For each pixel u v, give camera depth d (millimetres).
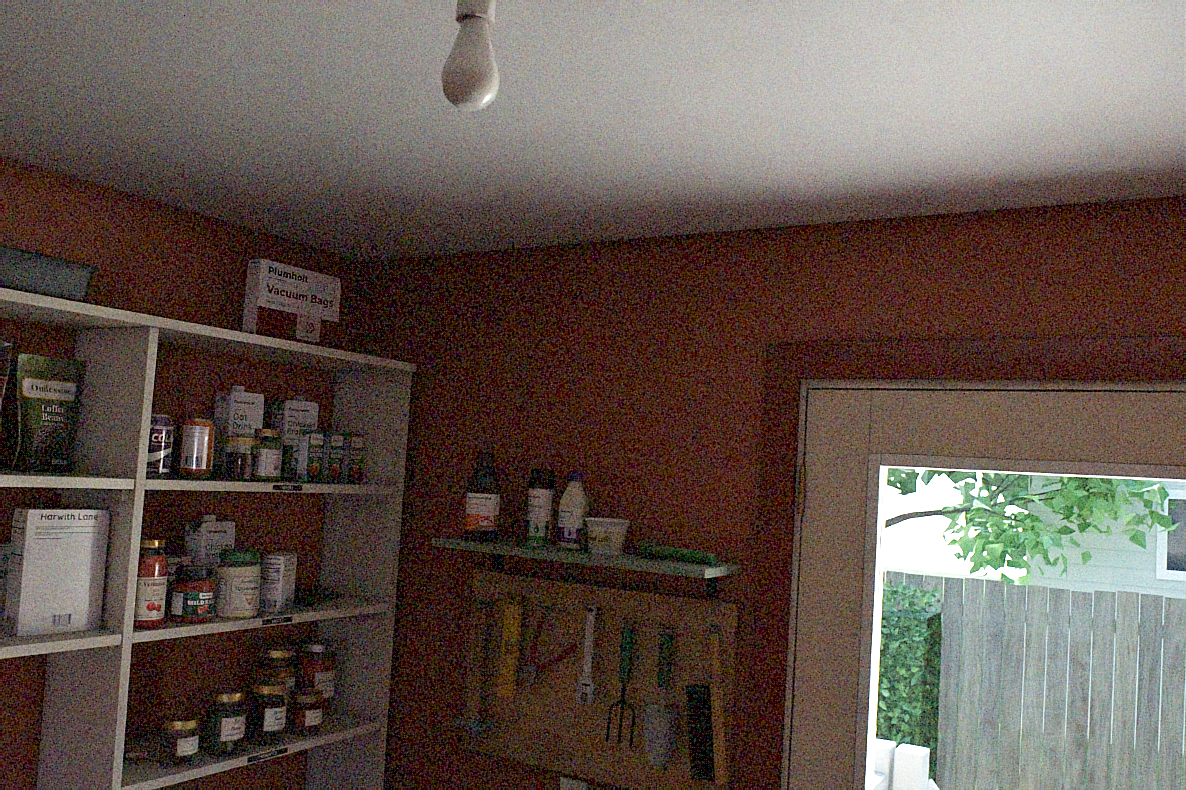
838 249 1889
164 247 2056
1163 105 1229
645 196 1802
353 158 1673
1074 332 1655
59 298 1603
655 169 1638
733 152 1527
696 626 1953
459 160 1652
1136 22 1019
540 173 1699
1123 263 1624
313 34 1182
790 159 1543
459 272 2385
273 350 2061
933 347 1762
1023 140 1390
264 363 2289
